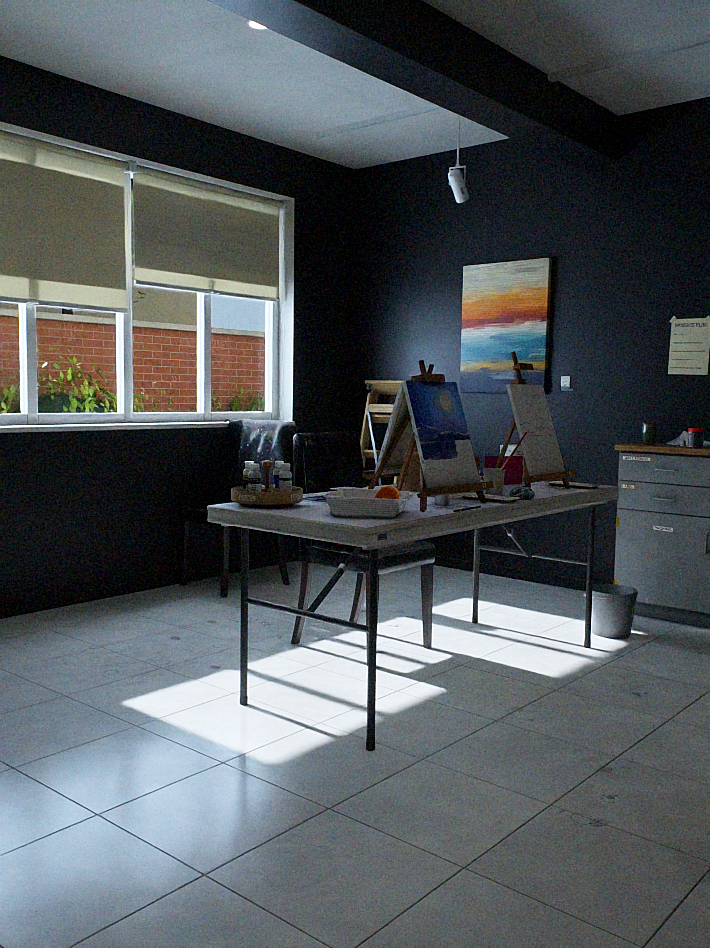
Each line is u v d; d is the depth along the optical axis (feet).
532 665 12.304
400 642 13.308
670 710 10.671
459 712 10.447
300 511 9.853
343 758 9.090
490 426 18.222
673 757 9.295
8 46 13.398
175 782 8.502
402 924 6.311
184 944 6.056
